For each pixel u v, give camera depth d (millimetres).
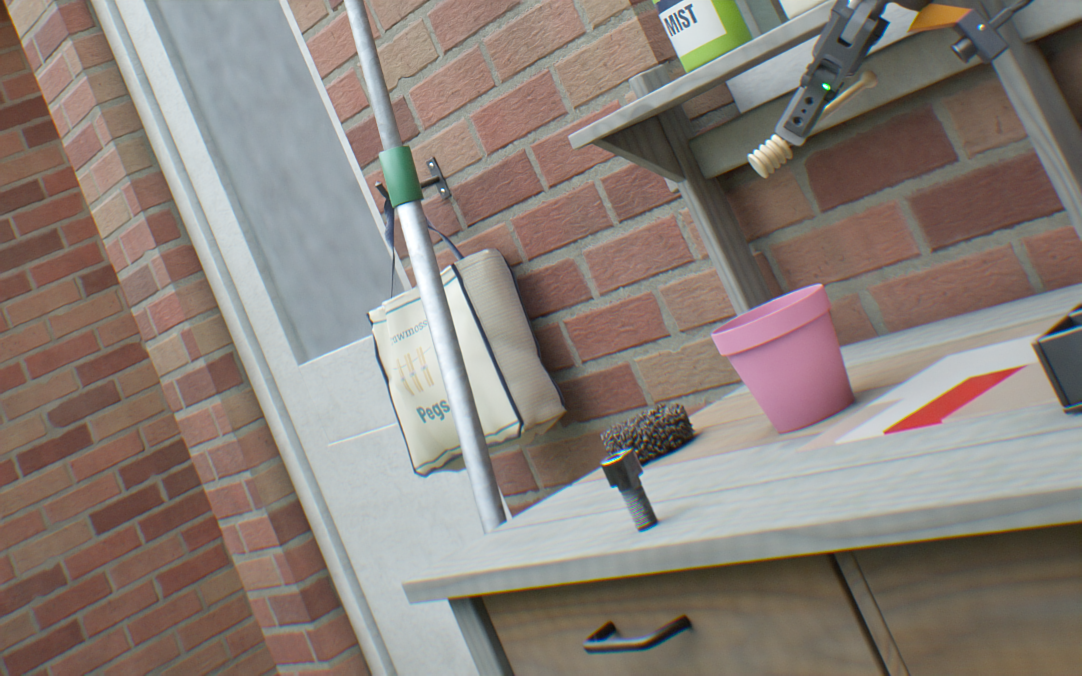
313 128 3636
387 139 2267
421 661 3187
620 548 1404
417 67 2504
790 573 1298
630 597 1475
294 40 3684
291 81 3649
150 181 3467
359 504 3215
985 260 1764
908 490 1170
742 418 1764
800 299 1558
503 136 2379
